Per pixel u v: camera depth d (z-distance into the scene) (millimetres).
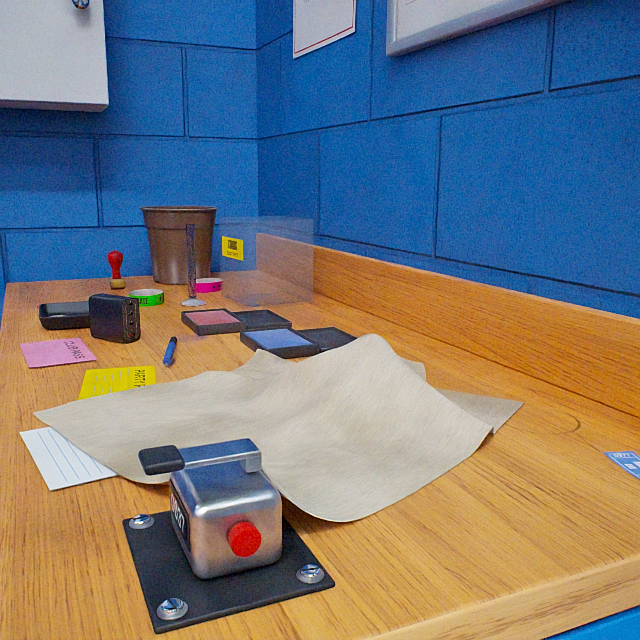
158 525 412
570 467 508
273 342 835
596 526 422
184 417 605
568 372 690
